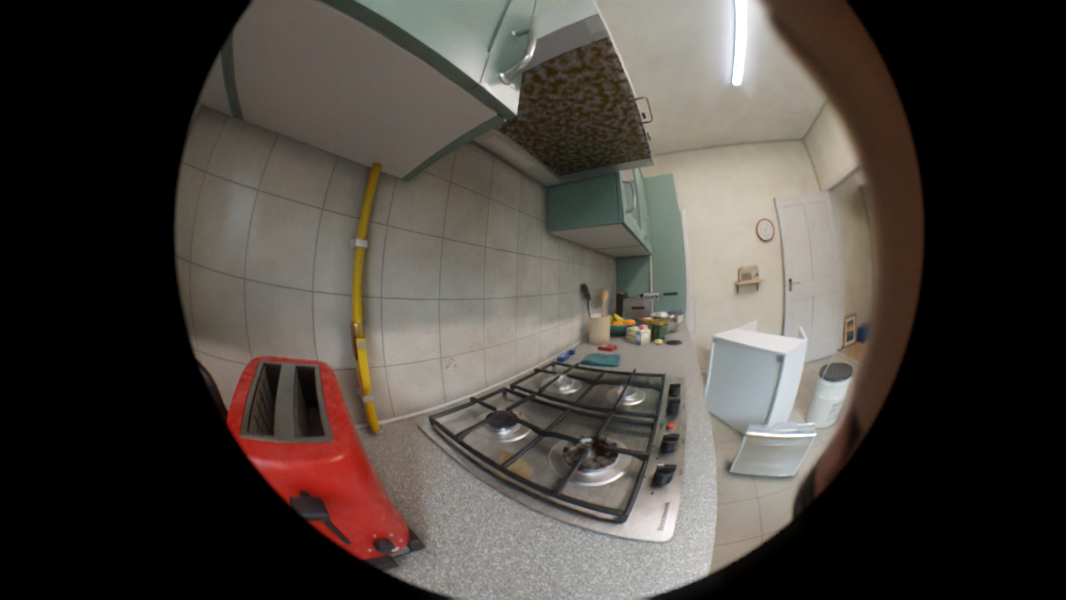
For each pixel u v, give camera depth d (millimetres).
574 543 69
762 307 1644
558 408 424
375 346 310
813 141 1222
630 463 219
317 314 221
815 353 925
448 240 519
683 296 1550
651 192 1861
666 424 313
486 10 217
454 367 466
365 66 133
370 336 306
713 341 1353
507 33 250
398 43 126
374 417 227
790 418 496
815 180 1345
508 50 251
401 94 191
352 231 309
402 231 410
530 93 445
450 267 515
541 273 869
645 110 1910
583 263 1250
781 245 1625
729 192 2110
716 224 2161
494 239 665
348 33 86
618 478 187
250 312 95
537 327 804
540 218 905
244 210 103
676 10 793
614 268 1851
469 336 530
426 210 469
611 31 1098
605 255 1643
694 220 2324
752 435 444
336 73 123
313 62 91
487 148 662
